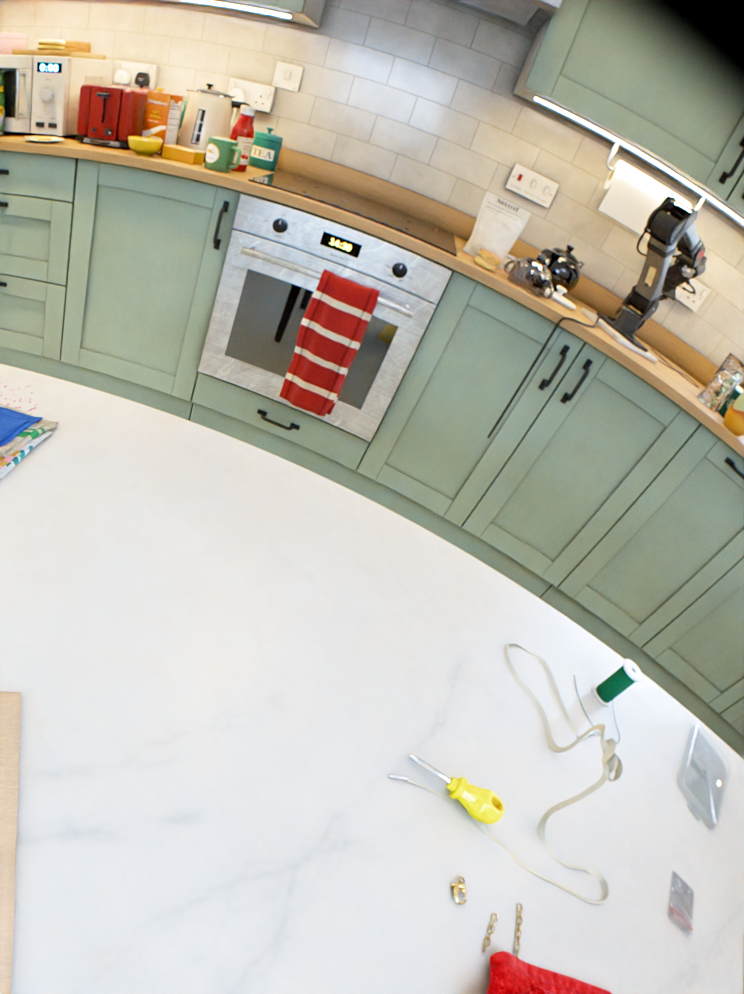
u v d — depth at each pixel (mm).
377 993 383
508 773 458
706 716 1374
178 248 1278
